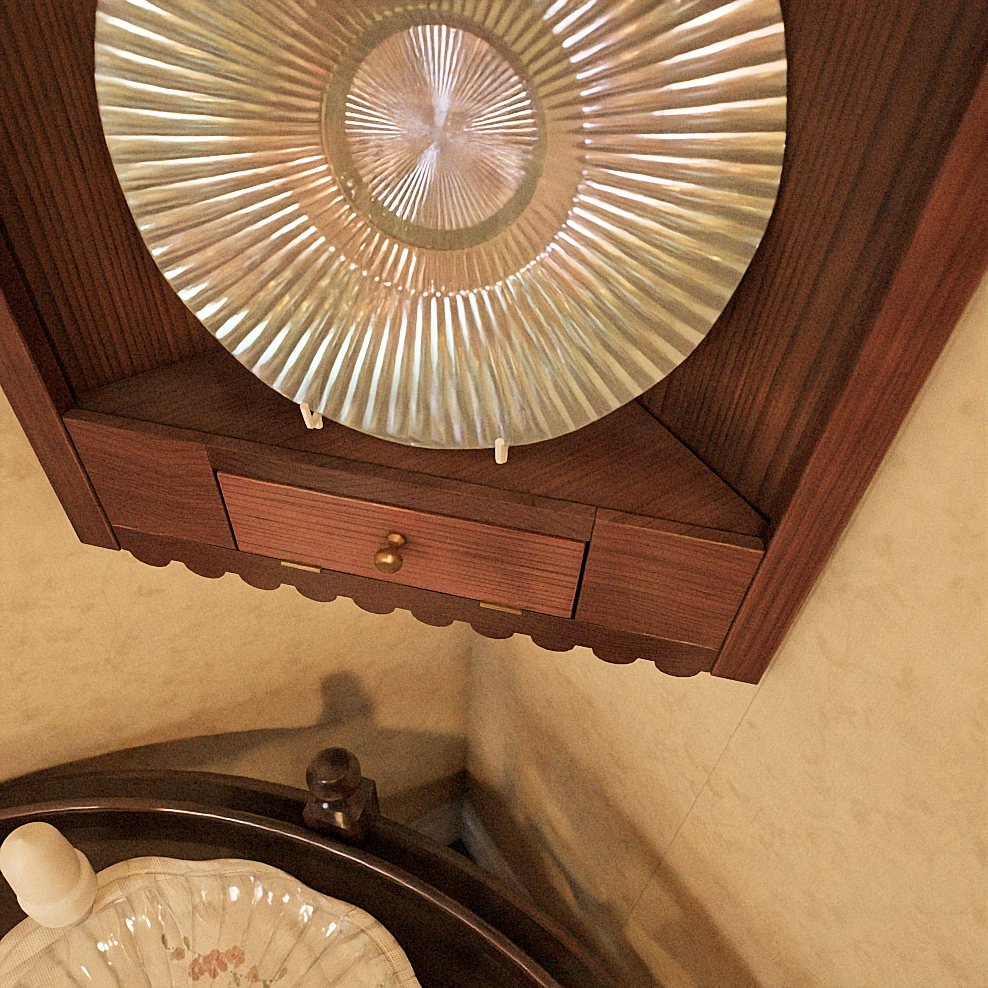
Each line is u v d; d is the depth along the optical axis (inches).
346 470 16.82
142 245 16.88
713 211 14.68
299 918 23.61
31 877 20.22
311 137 17.35
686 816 25.69
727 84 13.35
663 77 14.46
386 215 19.65
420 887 23.09
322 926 23.49
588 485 16.91
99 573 23.21
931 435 13.08
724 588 16.87
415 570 18.67
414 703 38.54
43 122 14.44
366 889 24.24
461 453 17.37
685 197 15.13
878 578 15.19
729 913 25.71
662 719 24.59
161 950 22.91
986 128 9.64
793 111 12.51
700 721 22.72
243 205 17.52
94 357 17.91
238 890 24.04
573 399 18.62
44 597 22.75
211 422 17.69
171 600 25.46
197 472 17.87
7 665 23.73
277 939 23.23
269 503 18.04
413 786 45.14
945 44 10.26
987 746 14.47
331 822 23.72
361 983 22.58
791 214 13.28
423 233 20.59
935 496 13.45
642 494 16.80
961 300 11.25
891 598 15.10
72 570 22.63
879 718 16.58
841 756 18.07
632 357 18.39
